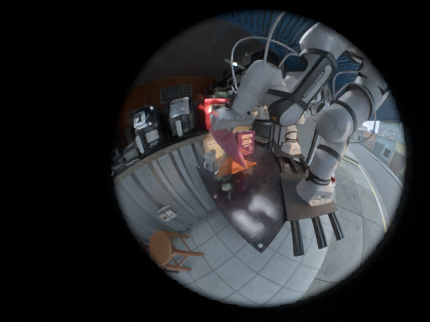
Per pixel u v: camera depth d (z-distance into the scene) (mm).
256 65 114
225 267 288
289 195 344
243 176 499
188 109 379
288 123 199
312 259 314
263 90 174
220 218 800
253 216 286
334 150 208
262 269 313
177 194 465
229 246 515
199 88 2408
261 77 136
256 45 885
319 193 268
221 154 737
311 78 94
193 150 507
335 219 197
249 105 214
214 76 2515
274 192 402
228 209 302
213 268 239
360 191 925
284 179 439
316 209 262
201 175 465
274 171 557
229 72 1326
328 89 850
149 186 220
